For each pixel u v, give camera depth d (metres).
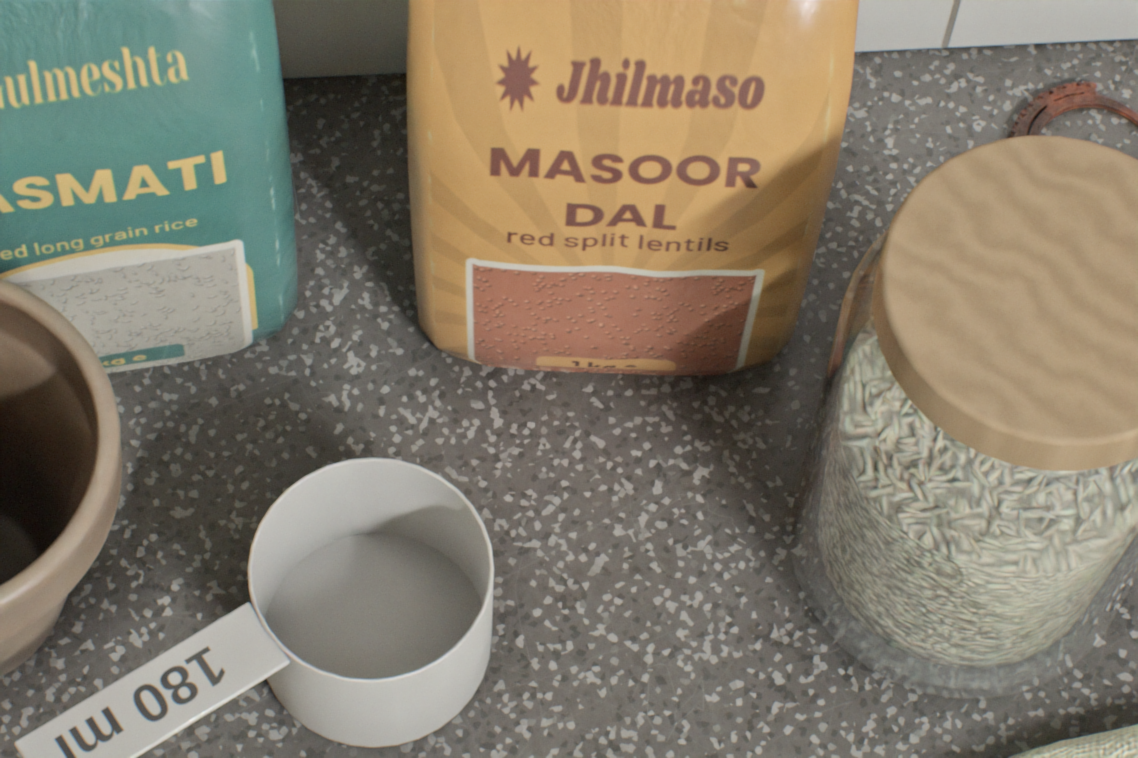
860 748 0.814
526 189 0.768
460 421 0.860
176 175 0.763
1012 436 0.684
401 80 0.919
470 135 0.749
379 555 0.833
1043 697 0.824
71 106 0.738
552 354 0.852
